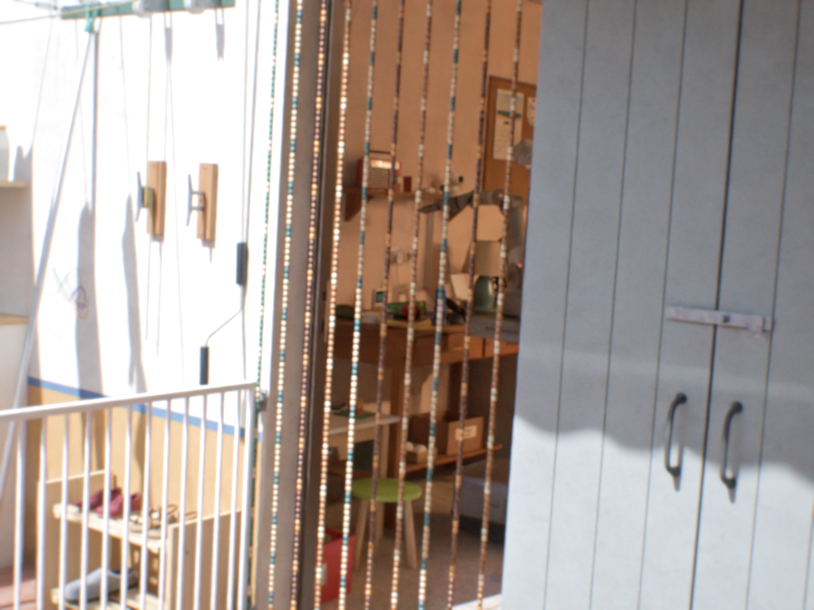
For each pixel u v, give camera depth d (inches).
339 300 195.52
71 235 147.24
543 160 84.38
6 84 154.65
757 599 75.80
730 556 76.84
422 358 182.23
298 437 131.70
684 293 78.12
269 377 126.92
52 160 149.08
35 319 139.61
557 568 84.99
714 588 77.60
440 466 224.20
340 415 174.15
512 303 180.89
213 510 133.15
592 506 83.02
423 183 210.64
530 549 86.34
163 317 137.10
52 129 148.84
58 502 137.10
